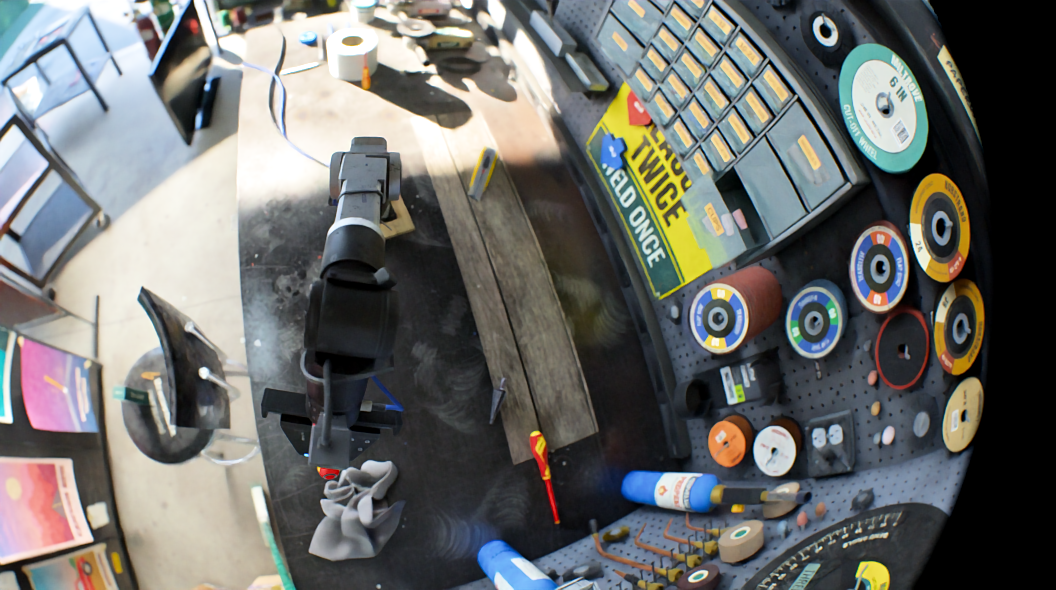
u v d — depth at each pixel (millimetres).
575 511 655
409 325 793
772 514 294
